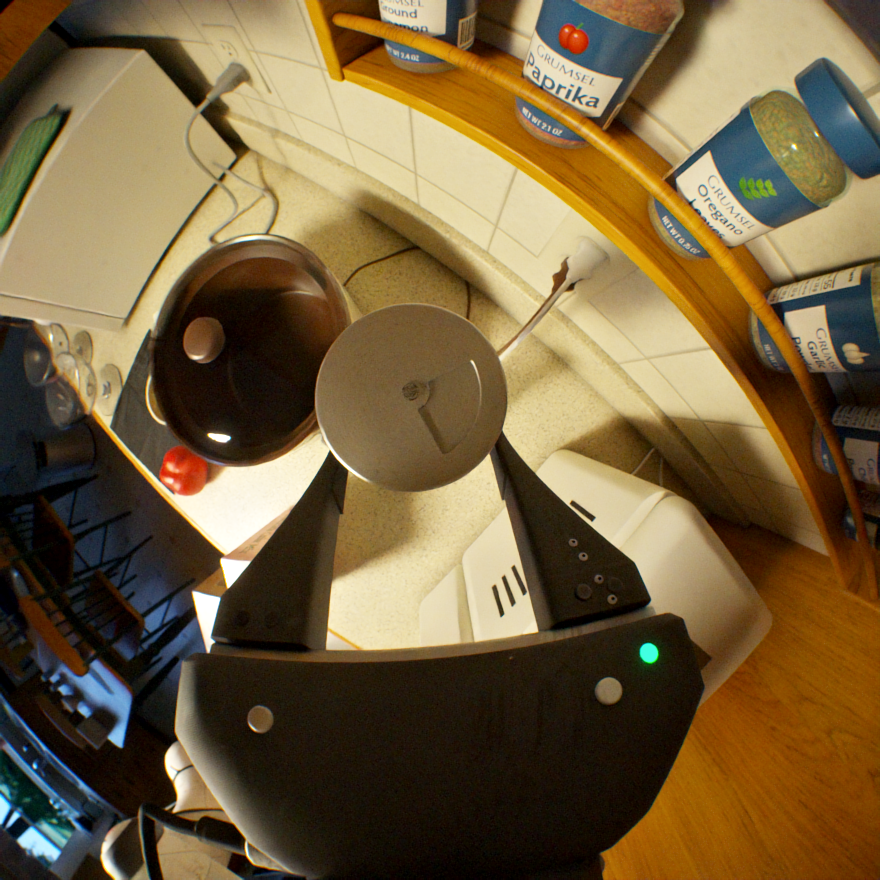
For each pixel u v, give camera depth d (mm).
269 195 428
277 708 51
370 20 73
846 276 69
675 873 142
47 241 202
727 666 236
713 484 427
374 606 537
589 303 325
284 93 235
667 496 253
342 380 103
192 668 55
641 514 254
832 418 127
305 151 341
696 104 79
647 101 95
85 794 784
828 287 78
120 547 1440
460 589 444
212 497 502
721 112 74
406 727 50
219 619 71
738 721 255
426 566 530
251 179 428
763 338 122
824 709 165
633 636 61
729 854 119
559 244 261
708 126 85
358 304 471
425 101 114
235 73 191
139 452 484
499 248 348
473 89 113
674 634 60
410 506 515
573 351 433
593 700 52
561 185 123
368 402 103
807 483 148
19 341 1202
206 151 343
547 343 477
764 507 362
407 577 532
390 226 448
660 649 58
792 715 197
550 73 77
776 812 121
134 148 231
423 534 522
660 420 410
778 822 109
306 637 71
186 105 244
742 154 60
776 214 68
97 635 1056
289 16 115
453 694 55
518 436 507
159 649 1069
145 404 473
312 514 100
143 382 468
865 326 64
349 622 541
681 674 53
